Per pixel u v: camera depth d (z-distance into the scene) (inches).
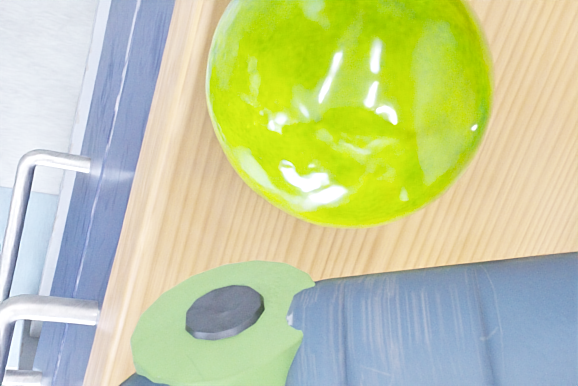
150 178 7.40
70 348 14.96
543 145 8.07
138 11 14.36
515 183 8.19
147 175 7.59
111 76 16.62
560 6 7.44
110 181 13.66
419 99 4.72
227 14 5.47
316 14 4.79
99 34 36.47
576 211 8.54
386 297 2.03
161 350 2.10
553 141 8.08
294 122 4.84
